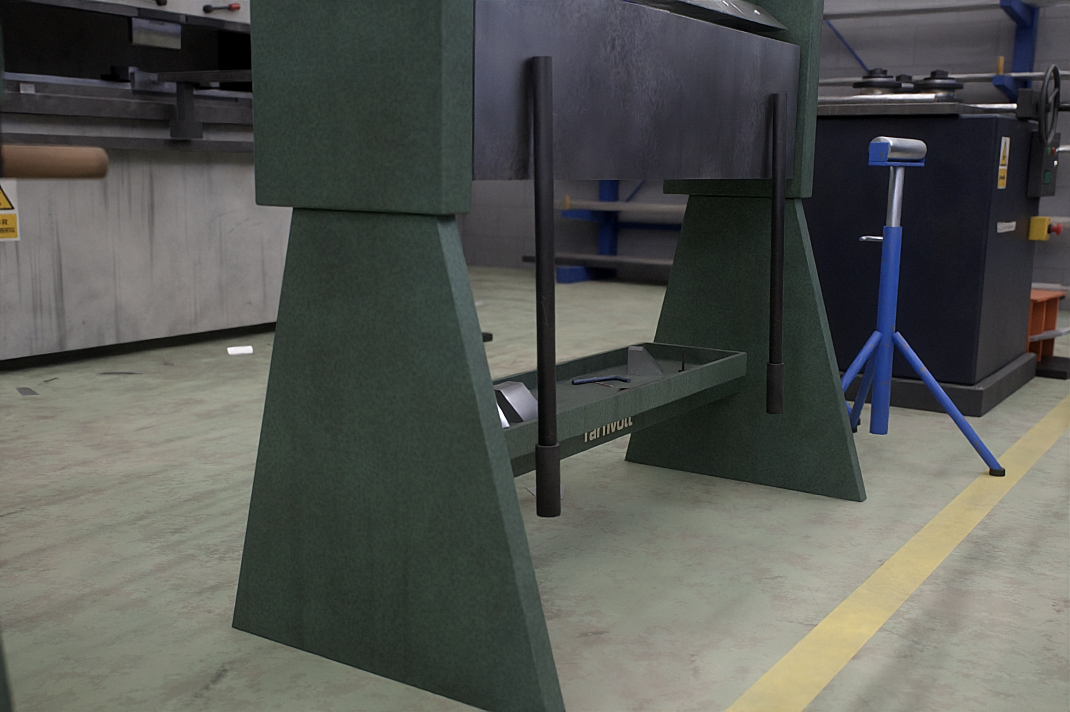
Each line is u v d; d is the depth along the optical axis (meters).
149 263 4.021
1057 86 3.452
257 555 1.658
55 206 3.698
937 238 3.267
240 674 1.557
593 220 6.833
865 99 3.359
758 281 2.460
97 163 1.077
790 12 2.336
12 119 3.547
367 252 1.468
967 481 2.581
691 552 2.073
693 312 2.553
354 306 1.493
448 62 1.358
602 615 1.778
